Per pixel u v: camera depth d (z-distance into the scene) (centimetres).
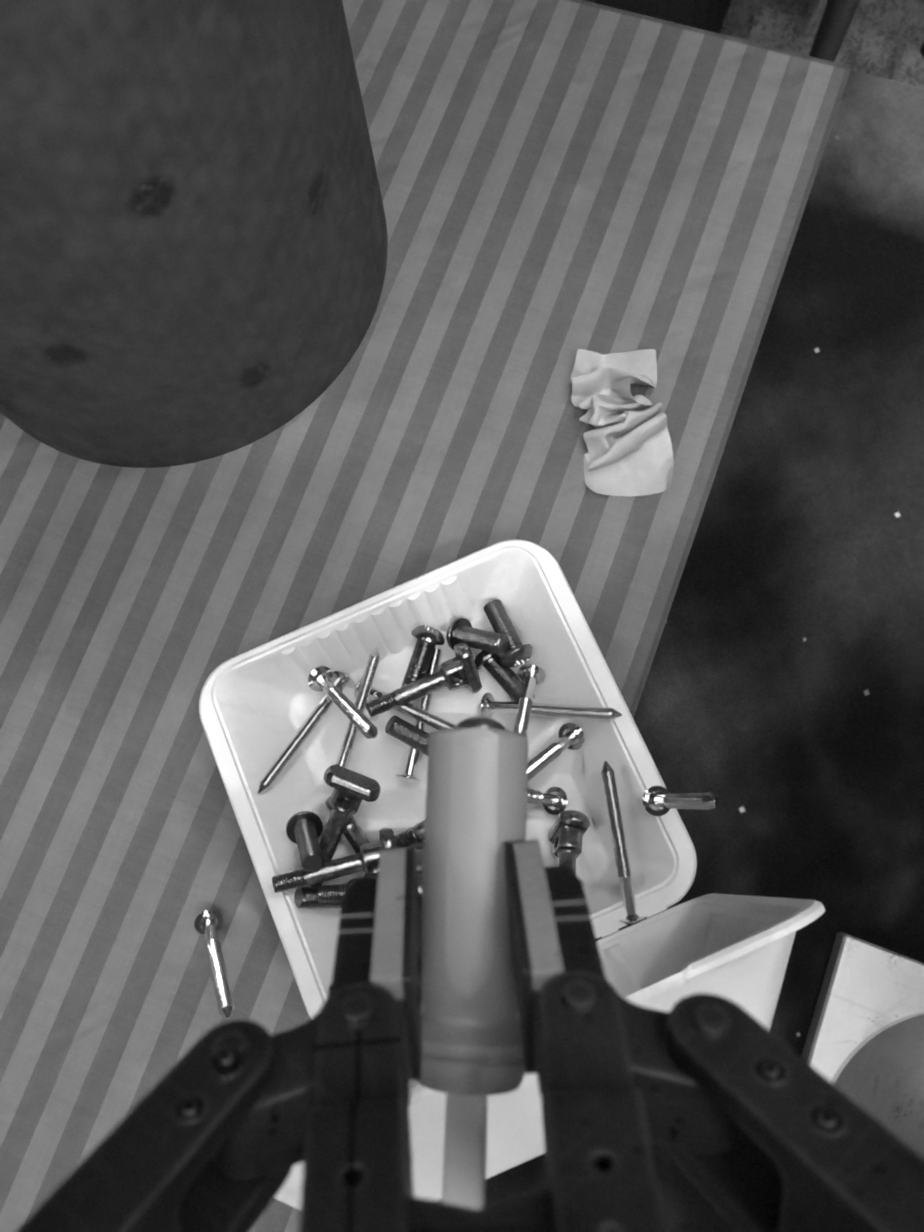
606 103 64.9
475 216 63.7
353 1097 12.4
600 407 57.8
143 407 52.9
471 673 54.6
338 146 47.9
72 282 41.1
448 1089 17.0
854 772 54.0
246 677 54.8
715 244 61.9
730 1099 12.2
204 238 42.6
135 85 34.0
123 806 56.7
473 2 67.6
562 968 14.5
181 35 33.9
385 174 65.0
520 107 65.4
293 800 54.2
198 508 60.6
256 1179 13.5
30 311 42.5
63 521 61.1
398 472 60.1
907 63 146.9
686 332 60.7
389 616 55.1
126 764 57.3
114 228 39.1
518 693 54.8
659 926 47.8
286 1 38.1
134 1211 11.1
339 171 49.0
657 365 60.3
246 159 40.9
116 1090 53.2
